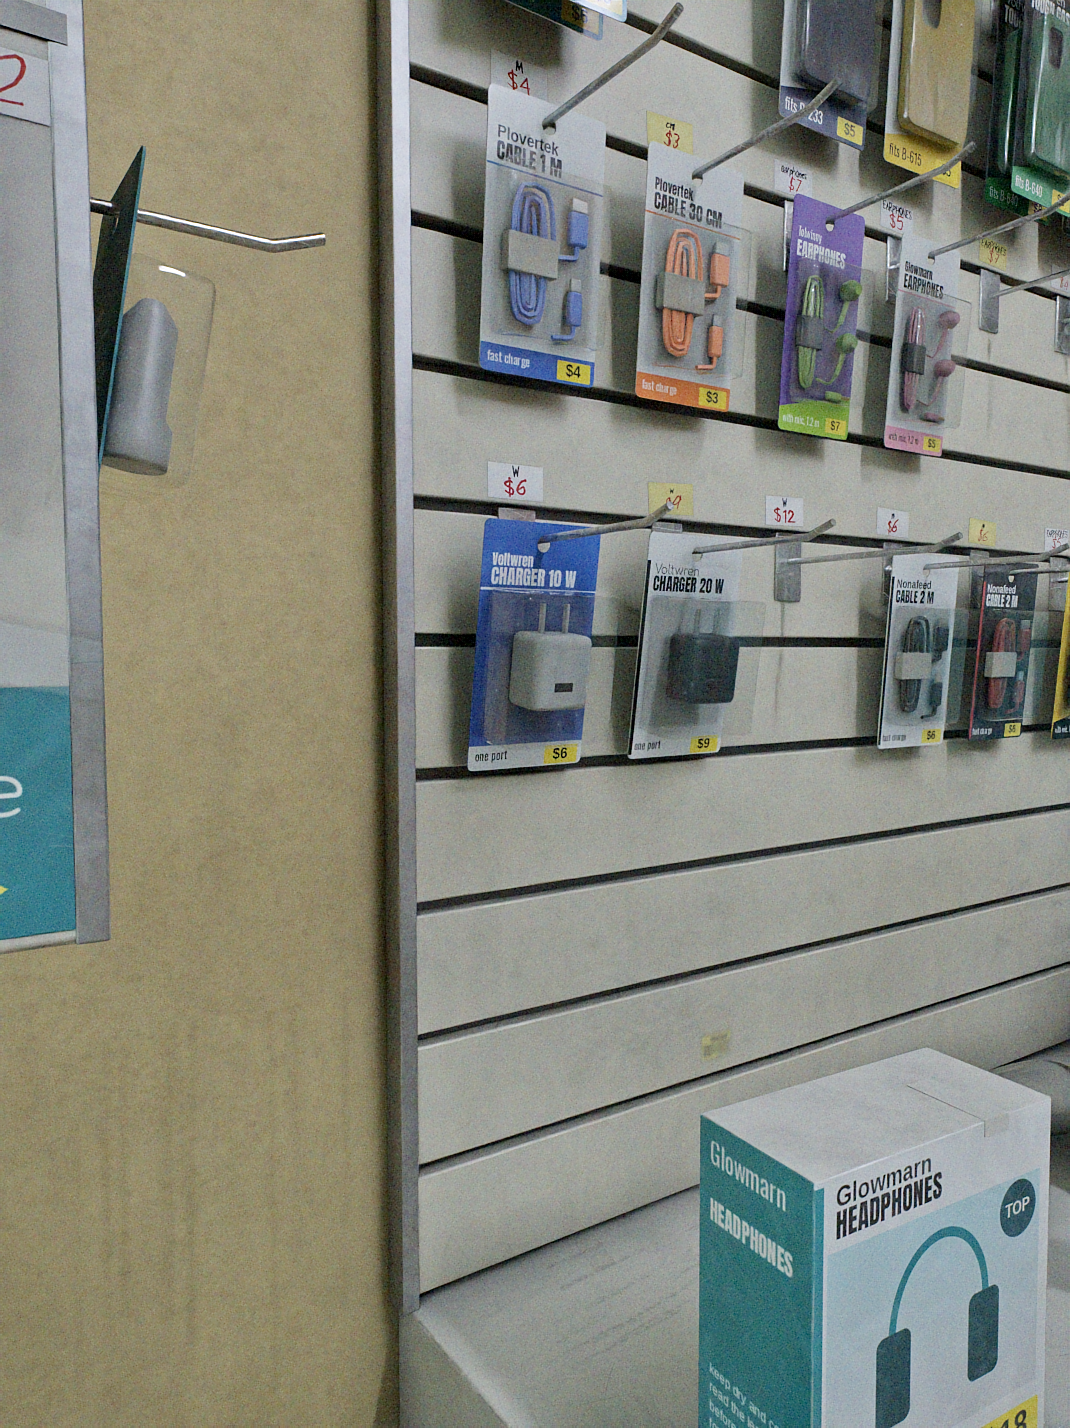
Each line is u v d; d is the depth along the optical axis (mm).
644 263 669
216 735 576
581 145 631
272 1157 607
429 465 620
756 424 789
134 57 535
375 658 628
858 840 882
